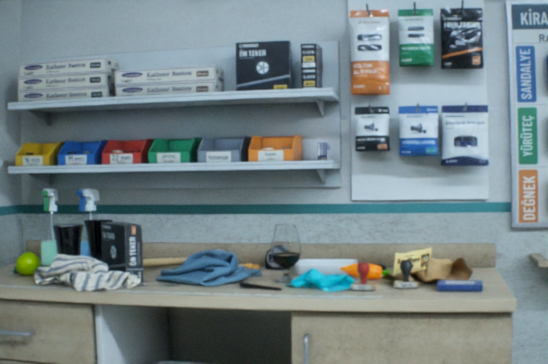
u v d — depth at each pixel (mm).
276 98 2046
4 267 2204
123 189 2321
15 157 2197
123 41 2311
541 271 2064
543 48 2033
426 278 1835
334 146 2167
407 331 1622
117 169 2118
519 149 2054
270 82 2071
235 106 2226
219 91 2127
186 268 1966
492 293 1637
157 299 1720
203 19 2256
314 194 2197
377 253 2144
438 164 2107
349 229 2177
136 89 2137
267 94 2023
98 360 1799
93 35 2333
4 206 2291
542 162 2041
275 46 2066
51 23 2363
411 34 2015
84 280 1792
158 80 2120
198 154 2075
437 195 2109
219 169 2055
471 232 2104
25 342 1819
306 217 2203
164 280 1915
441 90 2100
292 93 2009
